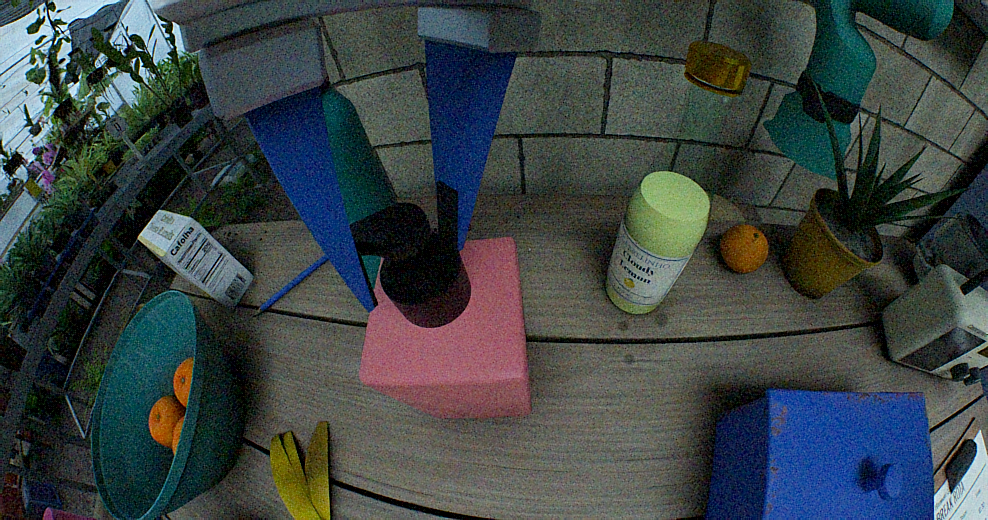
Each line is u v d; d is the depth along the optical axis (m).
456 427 0.217
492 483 0.188
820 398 0.117
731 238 0.245
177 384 0.197
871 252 0.158
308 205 0.059
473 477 0.192
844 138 0.273
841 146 0.284
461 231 0.121
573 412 0.214
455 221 0.117
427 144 0.739
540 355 0.246
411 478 0.194
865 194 0.130
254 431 0.217
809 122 0.306
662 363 0.225
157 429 0.166
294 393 0.242
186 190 2.348
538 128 0.671
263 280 0.334
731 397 0.195
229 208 1.758
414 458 0.204
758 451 0.122
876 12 0.124
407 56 0.547
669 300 0.257
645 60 0.495
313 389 0.244
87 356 1.120
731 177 0.679
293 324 0.289
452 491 0.187
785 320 0.221
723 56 0.091
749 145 0.588
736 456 0.142
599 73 0.539
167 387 0.222
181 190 2.398
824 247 0.185
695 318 0.243
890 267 0.216
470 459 0.201
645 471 0.178
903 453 0.067
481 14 0.060
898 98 0.299
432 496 0.185
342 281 0.316
